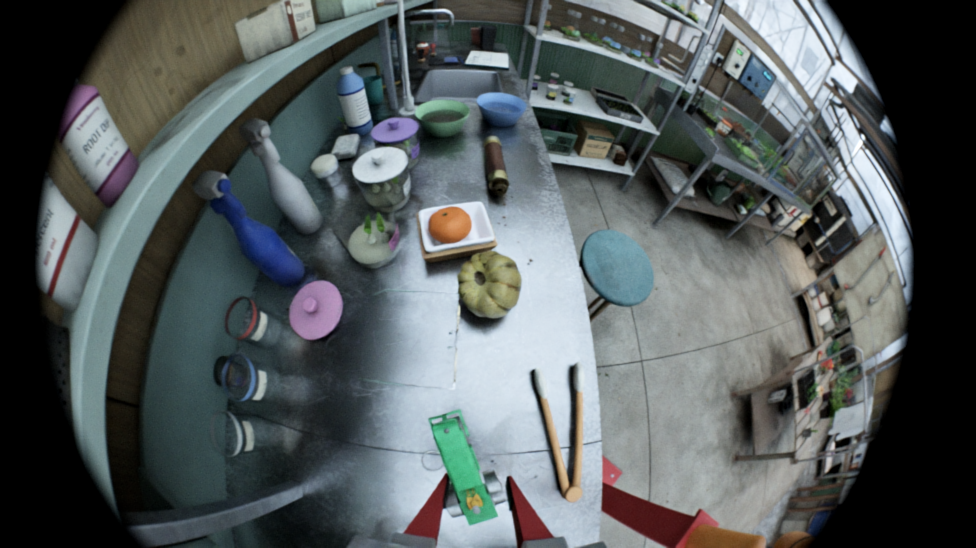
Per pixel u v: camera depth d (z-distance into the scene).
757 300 1.416
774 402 0.797
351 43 0.679
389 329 0.368
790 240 1.998
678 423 0.987
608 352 1.216
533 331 0.379
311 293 0.375
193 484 0.118
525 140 0.636
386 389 0.323
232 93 0.131
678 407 1.036
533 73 1.142
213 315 0.270
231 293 0.317
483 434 0.300
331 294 0.377
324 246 0.435
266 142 0.266
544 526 0.095
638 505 0.444
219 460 0.197
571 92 1.259
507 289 0.320
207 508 0.069
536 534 0.089
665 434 0.963
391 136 0.468
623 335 1.266
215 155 0.285
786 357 1.107
